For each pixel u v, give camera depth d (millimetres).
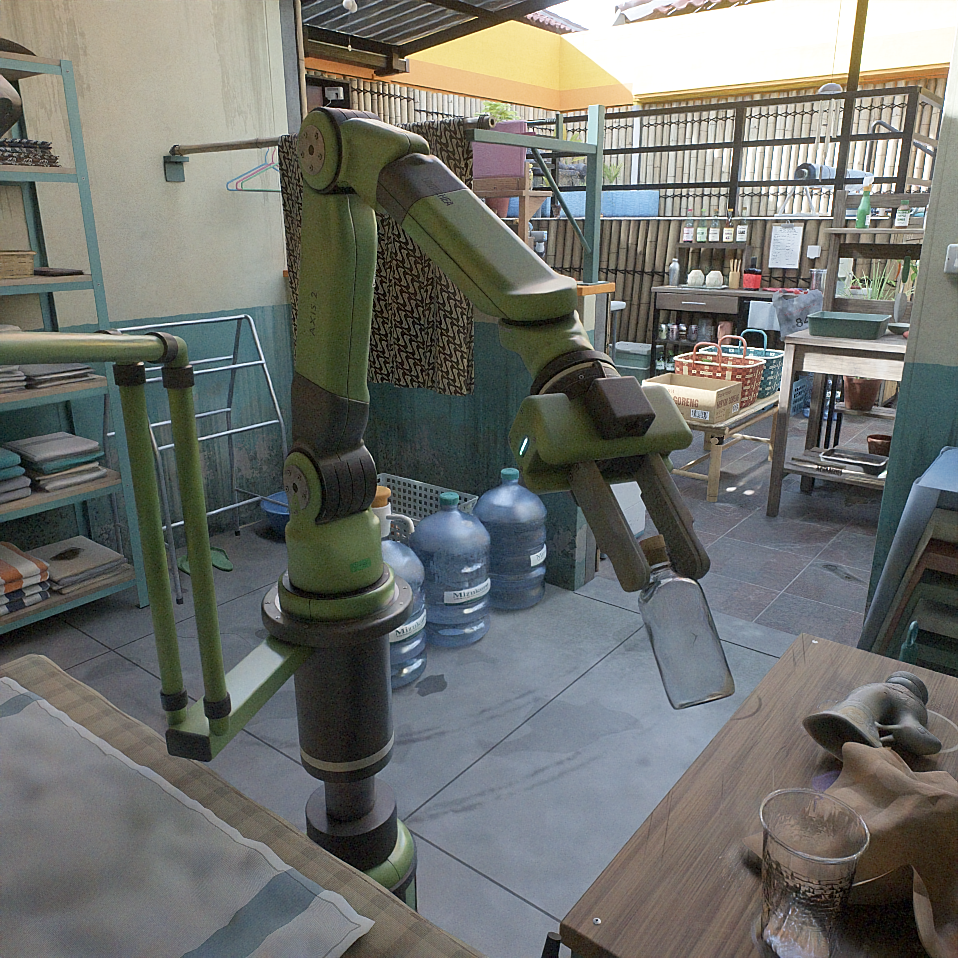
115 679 2482
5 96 348
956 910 642
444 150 2292
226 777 2045
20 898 676
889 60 7619
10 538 2909
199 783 828
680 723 2258
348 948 640
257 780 2034
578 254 6933
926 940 595
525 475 526
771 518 3795
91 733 891
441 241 620
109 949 631
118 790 804
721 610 2907
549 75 9922
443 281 2398
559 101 10093
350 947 641
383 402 3446
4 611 2578
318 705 899
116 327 3071
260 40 3324
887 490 2271
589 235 2742
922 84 7736
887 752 800
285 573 911
